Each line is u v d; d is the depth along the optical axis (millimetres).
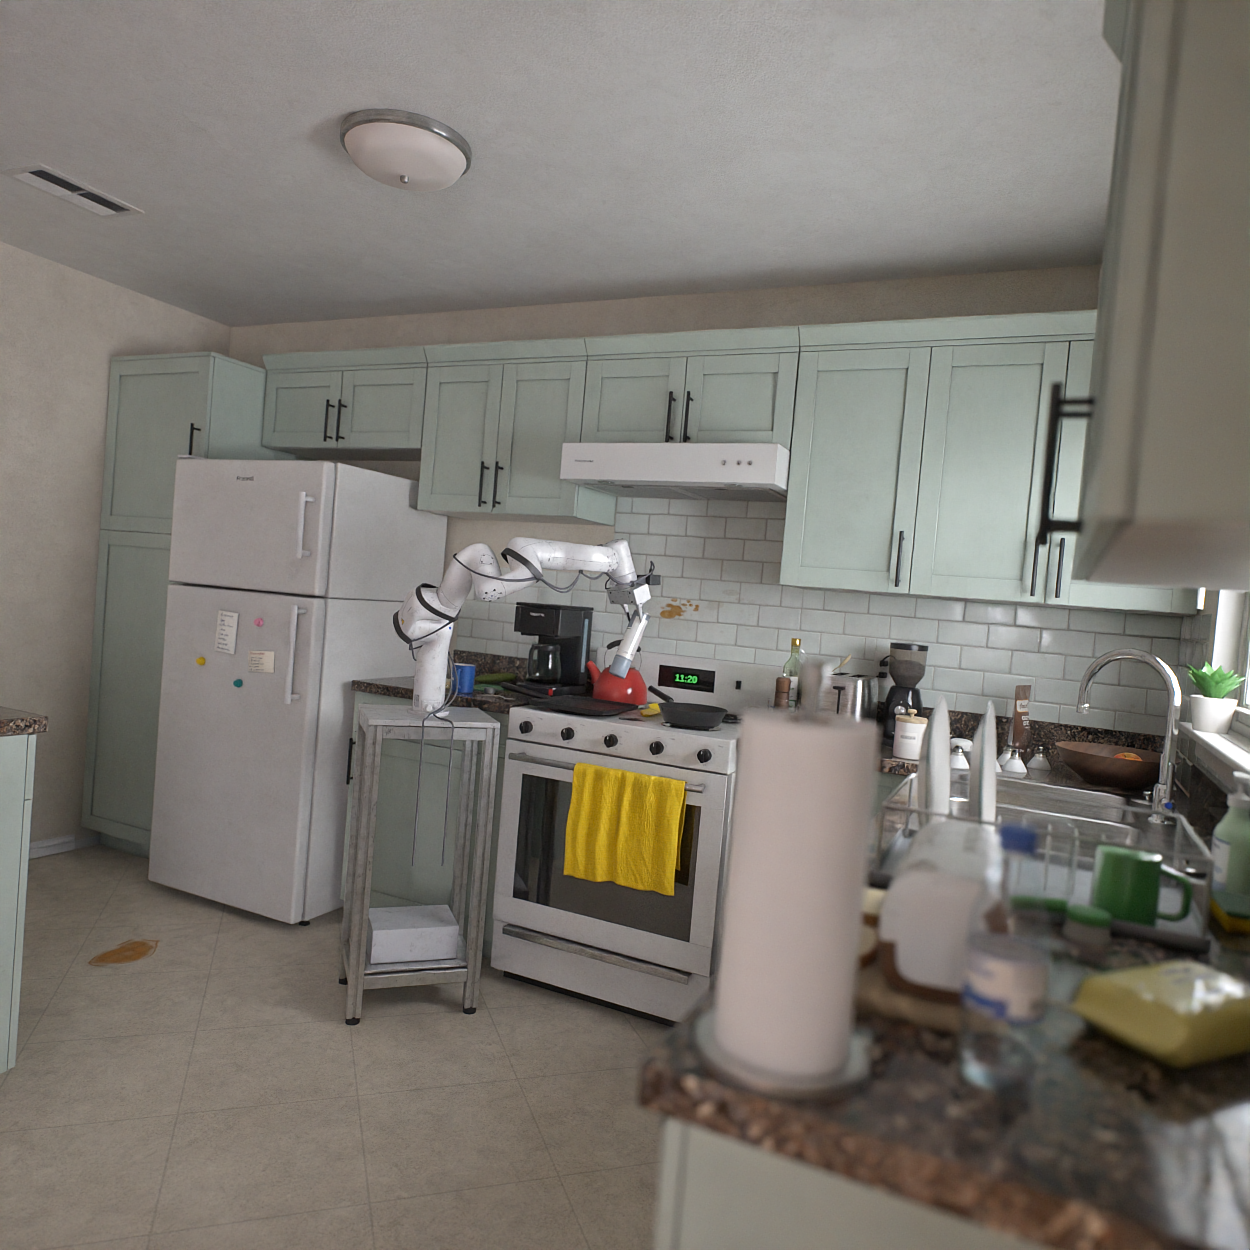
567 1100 2307
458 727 2666
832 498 2833
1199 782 2043
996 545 2628
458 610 2682
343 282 3591
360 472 3299
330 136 2396
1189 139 587
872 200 2504
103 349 3848
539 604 3247
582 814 2726
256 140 2453
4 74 2218
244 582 3300
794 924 724
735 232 2795
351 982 2589
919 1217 654
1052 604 2575
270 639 3243
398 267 3364
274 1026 2557
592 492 3327
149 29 1978
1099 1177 641
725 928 775
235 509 3323
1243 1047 834
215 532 3366
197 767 3397
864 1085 740
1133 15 928
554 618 3221
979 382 2651
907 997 876
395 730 2594
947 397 2682
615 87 2053
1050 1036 858
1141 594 2464
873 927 1066
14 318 3516
